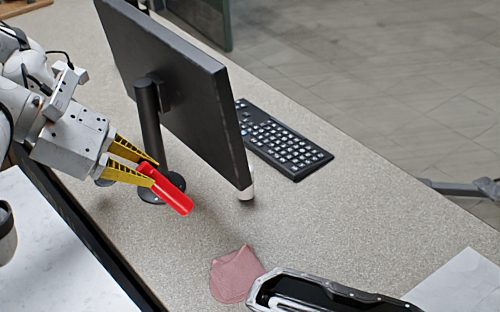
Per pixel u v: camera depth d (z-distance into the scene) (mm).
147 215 1428
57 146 895
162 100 1337
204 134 1288
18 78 1155
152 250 1341
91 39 2131
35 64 1176
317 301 1205
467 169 2930
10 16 2299
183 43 1180
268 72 3714
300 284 1219
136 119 1736
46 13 2318
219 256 1318
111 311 1209
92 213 1442
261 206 1433
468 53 3778
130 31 1320
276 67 3754
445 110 3317
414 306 1146
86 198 1484
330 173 1512
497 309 1174
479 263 1266
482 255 1282
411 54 3800
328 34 4054
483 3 4313
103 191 1502
